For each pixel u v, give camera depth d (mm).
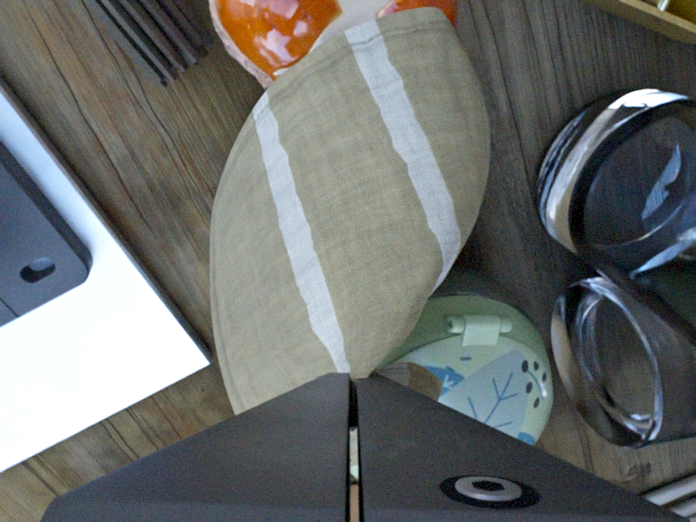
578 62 231
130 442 280
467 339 203
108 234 220
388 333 126
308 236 152
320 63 166
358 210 148
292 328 151
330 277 142
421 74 163
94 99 205
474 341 204
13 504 285
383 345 125
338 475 53
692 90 246
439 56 165
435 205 147
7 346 234
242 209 185
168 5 177
